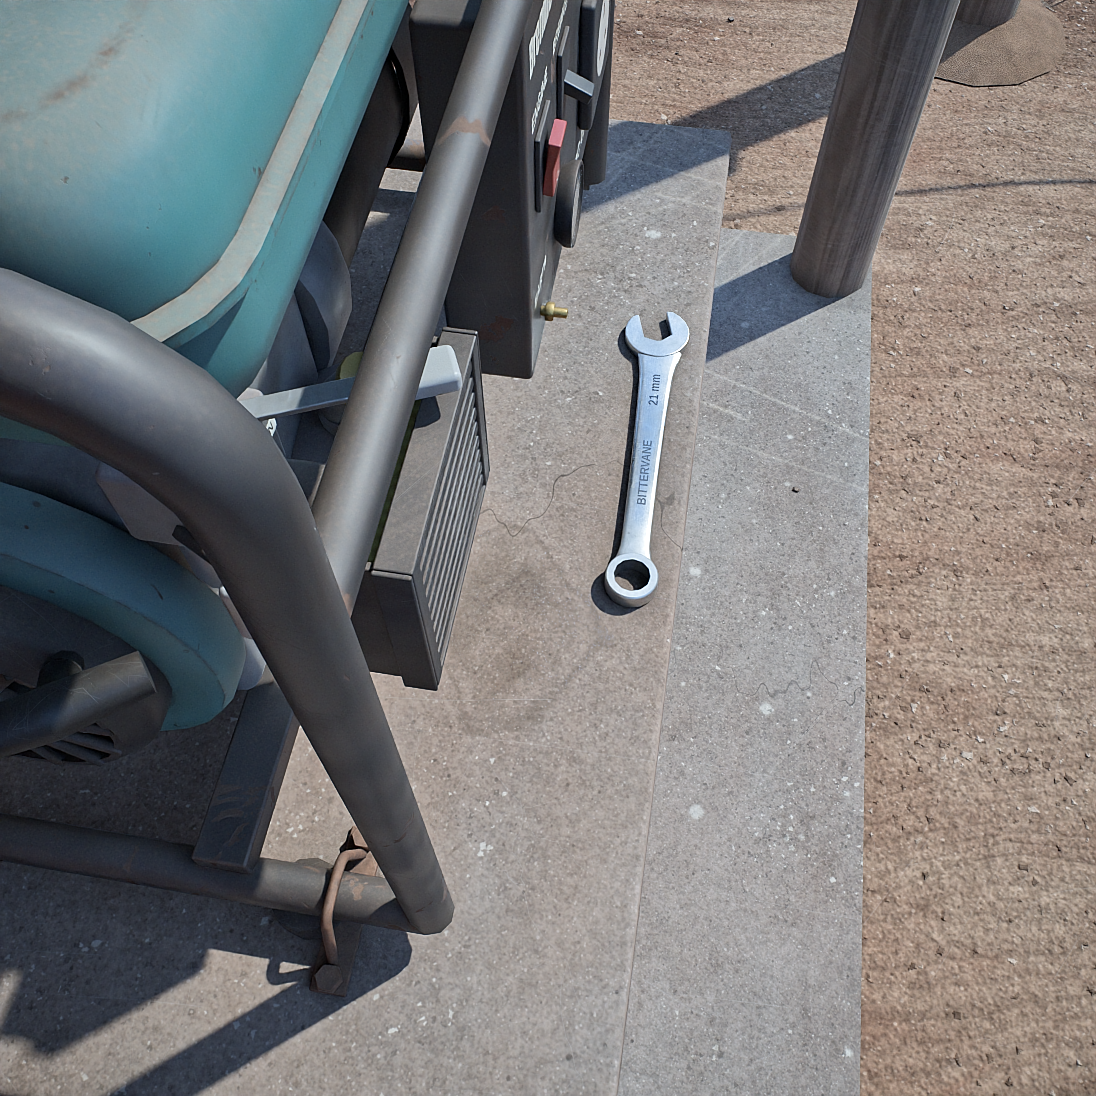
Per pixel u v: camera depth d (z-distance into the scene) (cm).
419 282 33.1
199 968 57.5
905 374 115.2
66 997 56.7
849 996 82.8
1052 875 87.6
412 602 38.4
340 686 28.3
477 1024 56.0
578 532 71.7
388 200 88.6
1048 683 96.4
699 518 105.7
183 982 57.1
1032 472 108.6
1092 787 91.4
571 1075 54.7
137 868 55.9
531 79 47.5
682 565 102.9
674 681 96.6
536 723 64.7
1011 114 137.5
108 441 19.0
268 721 58.4
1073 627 99.4
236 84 24.2
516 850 60.7
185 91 22.7
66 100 21.2
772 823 89.9
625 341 80.3
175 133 22.3
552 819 61.6
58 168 21.0
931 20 92.3
